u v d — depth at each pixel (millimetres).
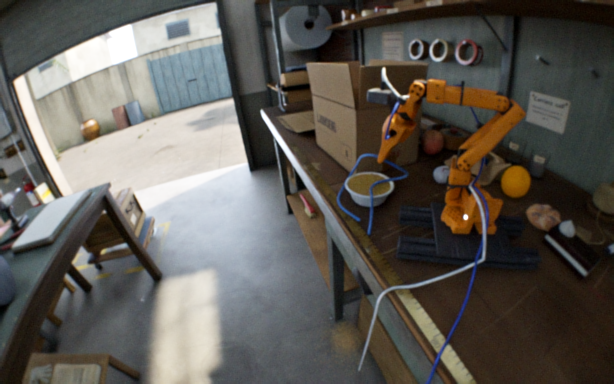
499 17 548
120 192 1591
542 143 566
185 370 912
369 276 383
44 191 1858
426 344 251
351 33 1524
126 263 1587
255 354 1005
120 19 1513
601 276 227
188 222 2013
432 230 433
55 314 1084
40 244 615
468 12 588
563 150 493
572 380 131
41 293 458
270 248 1662
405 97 353
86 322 1083
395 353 686
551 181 506
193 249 1706
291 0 1286
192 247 1726
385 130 389
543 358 176
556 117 490
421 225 443
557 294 244
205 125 5145
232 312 1228
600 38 262
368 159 616
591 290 218
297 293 1318
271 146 2770
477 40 681
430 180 589
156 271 1419
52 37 1282
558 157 516
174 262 1592
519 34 509
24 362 290
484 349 221
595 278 231
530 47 492
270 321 1170
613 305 174
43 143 1855
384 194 486
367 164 623
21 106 1462
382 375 853
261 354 1005
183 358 970
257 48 2165
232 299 1307
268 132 2672
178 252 1684
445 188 549
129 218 1528
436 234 374
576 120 424
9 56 1108
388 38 1195
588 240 302
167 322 1158
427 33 911
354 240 440
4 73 1150
